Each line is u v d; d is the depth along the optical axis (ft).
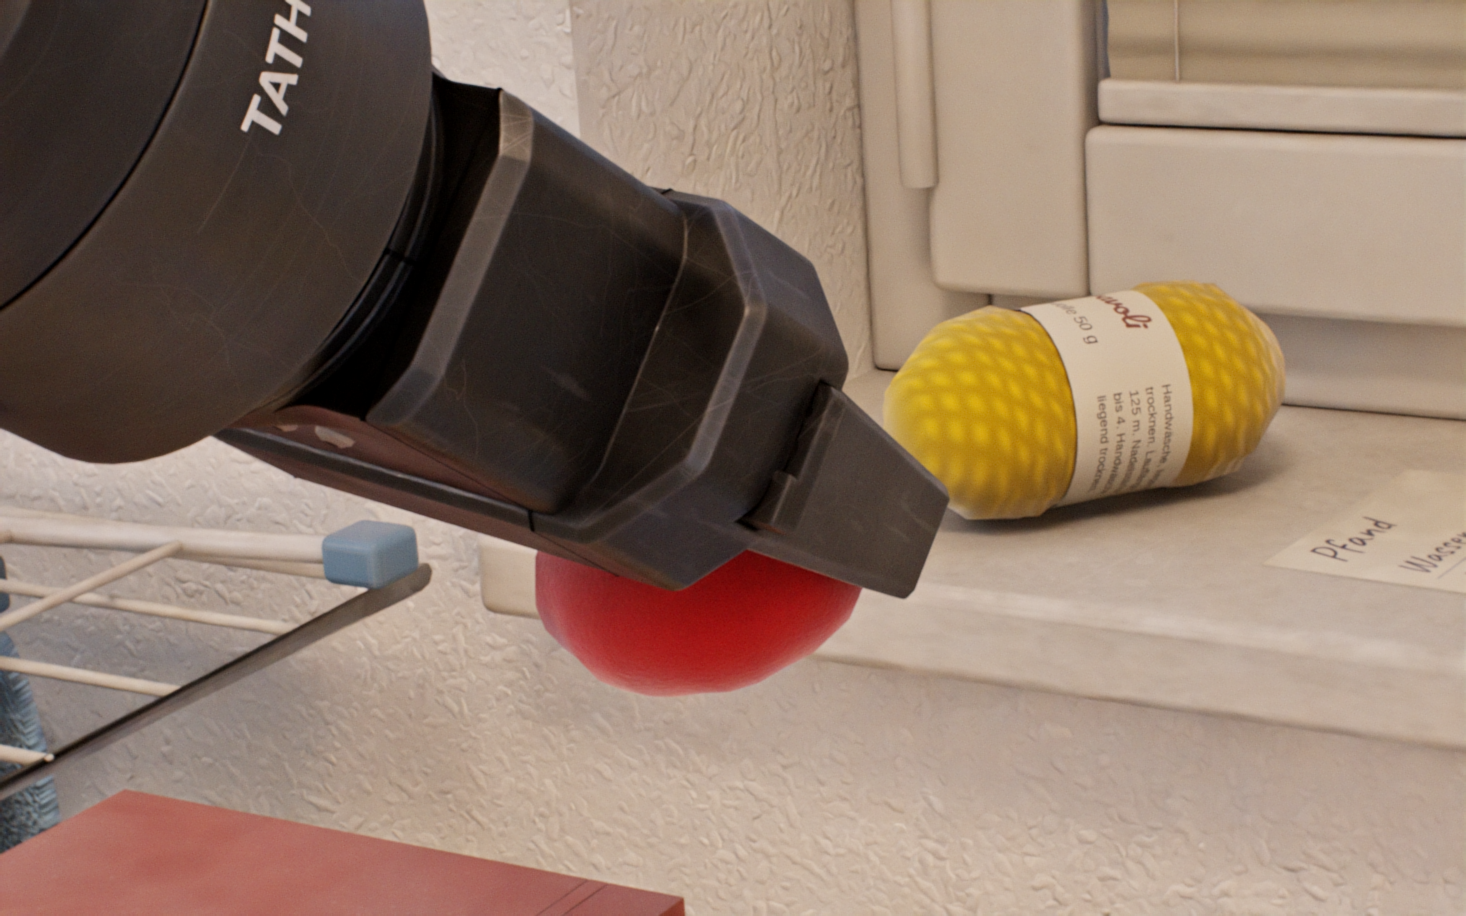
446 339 1.385
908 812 3.264
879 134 3.721
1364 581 2.952
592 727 3.457
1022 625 2.971
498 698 3.517
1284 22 3.379
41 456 3.793
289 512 3.605
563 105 3.243
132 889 2.274
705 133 3.452
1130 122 3.487
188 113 1.248
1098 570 3.034
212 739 3.775
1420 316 3.352
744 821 3.382
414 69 1.351
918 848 3.270
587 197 1.430
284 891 2.252
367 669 3.610
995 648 2.994
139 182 1.244
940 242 3.635
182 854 2.331
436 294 1.389
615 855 3.491
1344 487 3.239
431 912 2.200
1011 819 3.199
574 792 3.497
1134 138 3.471
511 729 3.520
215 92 1.256
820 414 1.485
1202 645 2.875
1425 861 2.965
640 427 1.466
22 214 1.223
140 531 3.428
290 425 1.510
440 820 3.616
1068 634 2.947
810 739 3.305
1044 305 3.185
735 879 3.411
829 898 3.350
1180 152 3.444
